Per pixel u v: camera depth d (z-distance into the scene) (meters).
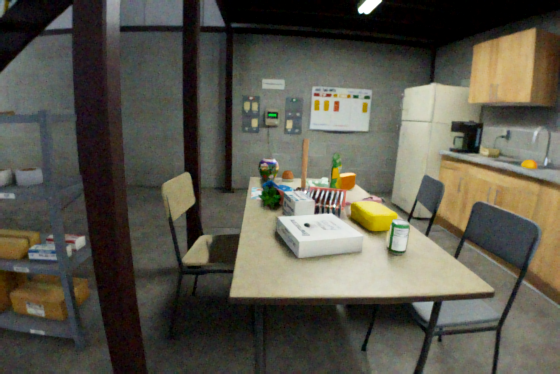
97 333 1.547
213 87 4.502
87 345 1.450
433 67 4.534
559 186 1.876
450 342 1.592
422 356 1.008
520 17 2.744
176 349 1.495
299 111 4.647
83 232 2.880
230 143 4.525
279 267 0.905
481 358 1.455
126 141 4.618
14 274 1.576
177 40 4.314
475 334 1.648
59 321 1.465
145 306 1.827
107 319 0.971
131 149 4.654
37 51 4.202
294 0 3.613
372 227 1.227
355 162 4.892
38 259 1.366
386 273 0.893
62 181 1.449
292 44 4.416
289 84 4.551
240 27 4.316
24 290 1.501
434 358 1.477
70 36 4.190
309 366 1.432
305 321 1.774
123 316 0.971
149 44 4.301
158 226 3.157
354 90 4.605
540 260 2.010
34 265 1.316
